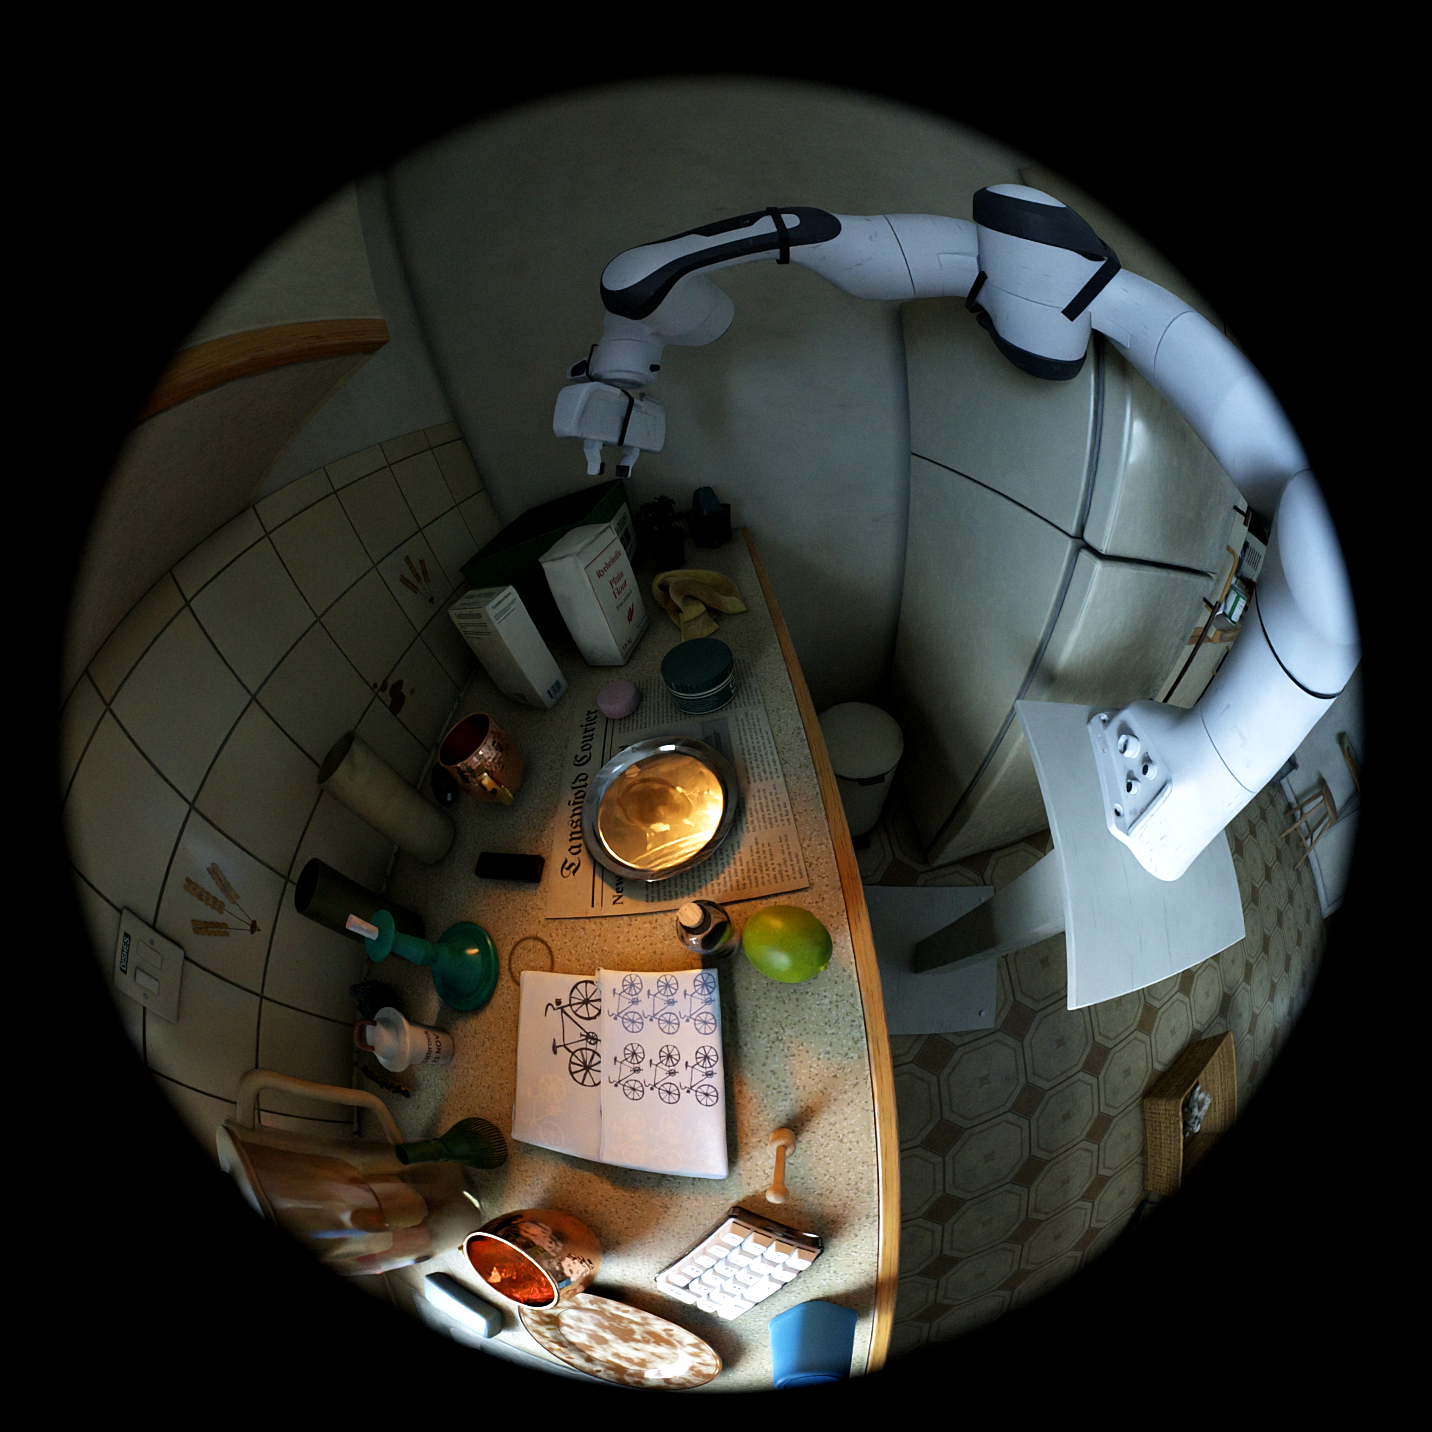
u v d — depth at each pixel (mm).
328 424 241
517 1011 266
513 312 392
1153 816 172
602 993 258
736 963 276
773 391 607
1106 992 138
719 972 273
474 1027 253
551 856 374
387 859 397
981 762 711
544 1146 166
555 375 539
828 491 792
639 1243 100
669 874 326
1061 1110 367
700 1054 217
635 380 342
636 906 323
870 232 105
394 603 464
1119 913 173
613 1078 210
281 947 182
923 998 810
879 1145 145
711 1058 213
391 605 457
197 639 123
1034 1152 307
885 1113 164
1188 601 271
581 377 345
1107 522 240
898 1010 810
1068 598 362
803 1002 243
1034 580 429
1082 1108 325
